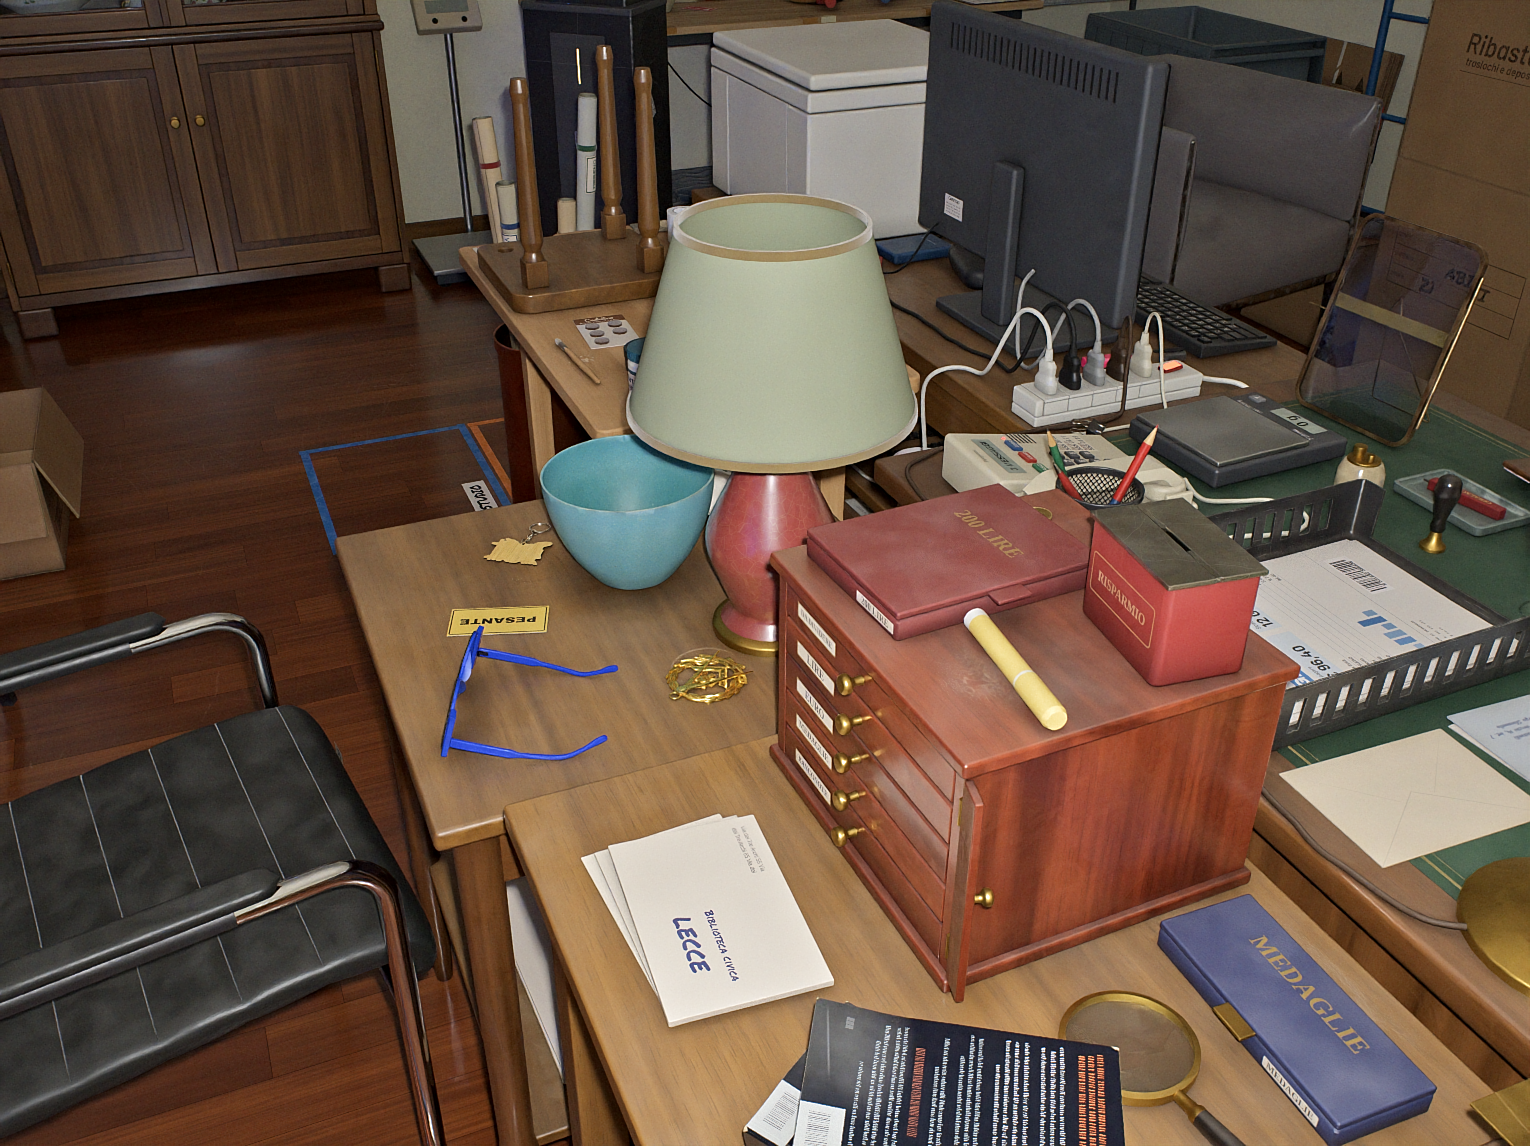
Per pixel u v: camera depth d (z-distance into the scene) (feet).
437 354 12.655
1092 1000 3.013
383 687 4.399
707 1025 2.979
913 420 4.154
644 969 3.108
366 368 12.371
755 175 8.115
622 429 5.727
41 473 9.142
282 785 5.046
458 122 14.609
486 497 10.263
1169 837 3.155
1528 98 10.147
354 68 12.927
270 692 5.493
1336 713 3.808
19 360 12.516
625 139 11.203
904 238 7.684
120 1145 5.530
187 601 9.021
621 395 6.007
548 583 4.919
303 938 4.400
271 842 4.799
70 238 12.641
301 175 13.170
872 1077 2.595
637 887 3.293
